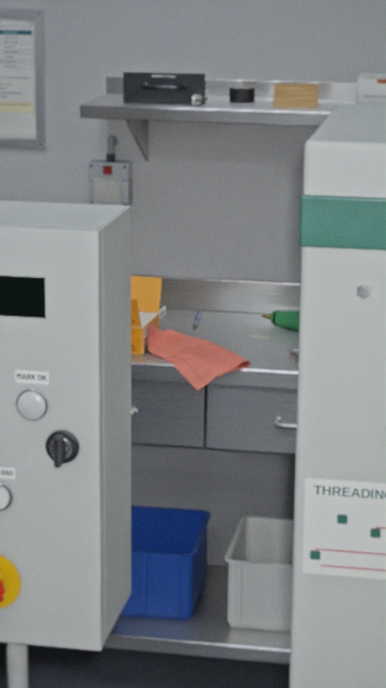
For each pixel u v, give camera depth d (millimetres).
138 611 3659
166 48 3707
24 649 1639
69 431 1485
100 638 1536
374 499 1521
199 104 3515
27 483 1507
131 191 3795
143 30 3706
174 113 3479
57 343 1465
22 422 1492
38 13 3728
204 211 3791
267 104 3558
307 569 1552
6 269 1455
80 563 1518
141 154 3783
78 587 1525
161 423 3422
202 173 3768
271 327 3675
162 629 3607
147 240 3835
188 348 3422
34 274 1452
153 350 3441
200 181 3774
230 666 3954
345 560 1543
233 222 3785
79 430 1483
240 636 3575
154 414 3420
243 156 3739
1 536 1526
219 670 3932
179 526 3888
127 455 1613
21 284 1455
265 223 3771
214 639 3559
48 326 1462
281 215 3759
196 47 3693
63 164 3824
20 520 1518
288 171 3729
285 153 3719
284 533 3827
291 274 3792
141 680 3876
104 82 3754
